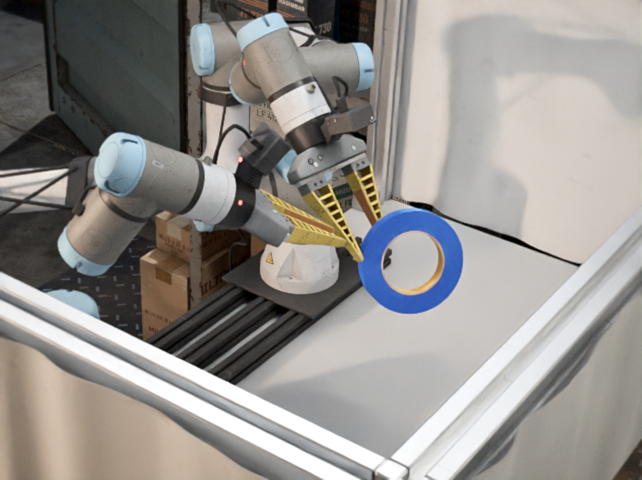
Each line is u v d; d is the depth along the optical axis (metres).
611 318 0.901
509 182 2.121
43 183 1.343
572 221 2.068
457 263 1.478
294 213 1.363
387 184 2.241
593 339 0.876
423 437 0.734
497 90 2.055
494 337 1.891
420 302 1.478
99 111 3.934
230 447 0.735
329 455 0.723
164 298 2.954
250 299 1.954
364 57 1.556
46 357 0.787
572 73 1.959
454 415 0.754
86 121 3.945
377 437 1.670
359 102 2.360
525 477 0.789
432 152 2.204
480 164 2.134
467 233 2.170
